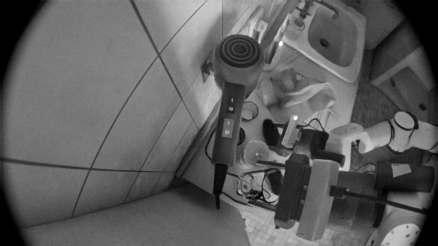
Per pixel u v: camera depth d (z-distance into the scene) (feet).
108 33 0.406
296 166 0.903
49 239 0.376
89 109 0.492
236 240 1.591
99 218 0.735
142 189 1.307
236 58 0.886
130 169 0.973
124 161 0.868
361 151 1.568
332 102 2.292
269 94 2.288
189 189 2.968
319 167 0.641
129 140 0.826
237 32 1.457
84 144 0.536
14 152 0.261
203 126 2.168
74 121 0.450
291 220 0.867
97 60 0.426
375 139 1.454
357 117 5.243
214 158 0.867
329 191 0.604
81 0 0.263
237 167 2.265
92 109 0.506
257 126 2.345
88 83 0.438
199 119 1.869
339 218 0.673
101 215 0.773
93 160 0.622
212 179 2.245
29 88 0.256
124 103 0.662
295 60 2.503
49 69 0.290
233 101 0.932
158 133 1.111
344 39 2.985
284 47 2.542
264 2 1.656
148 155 1.135
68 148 0.465
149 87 0.765
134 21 0.466
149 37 0.583
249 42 0.906
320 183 0.618
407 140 1.338
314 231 0.575
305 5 2.447
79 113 0.457
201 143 2.318
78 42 0.331
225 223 2.033
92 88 0.464
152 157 1.207
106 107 0.568
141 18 0.487
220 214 2.370
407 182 0.490
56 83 0.330
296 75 2.446
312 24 3.026
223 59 0.895
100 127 0.585
